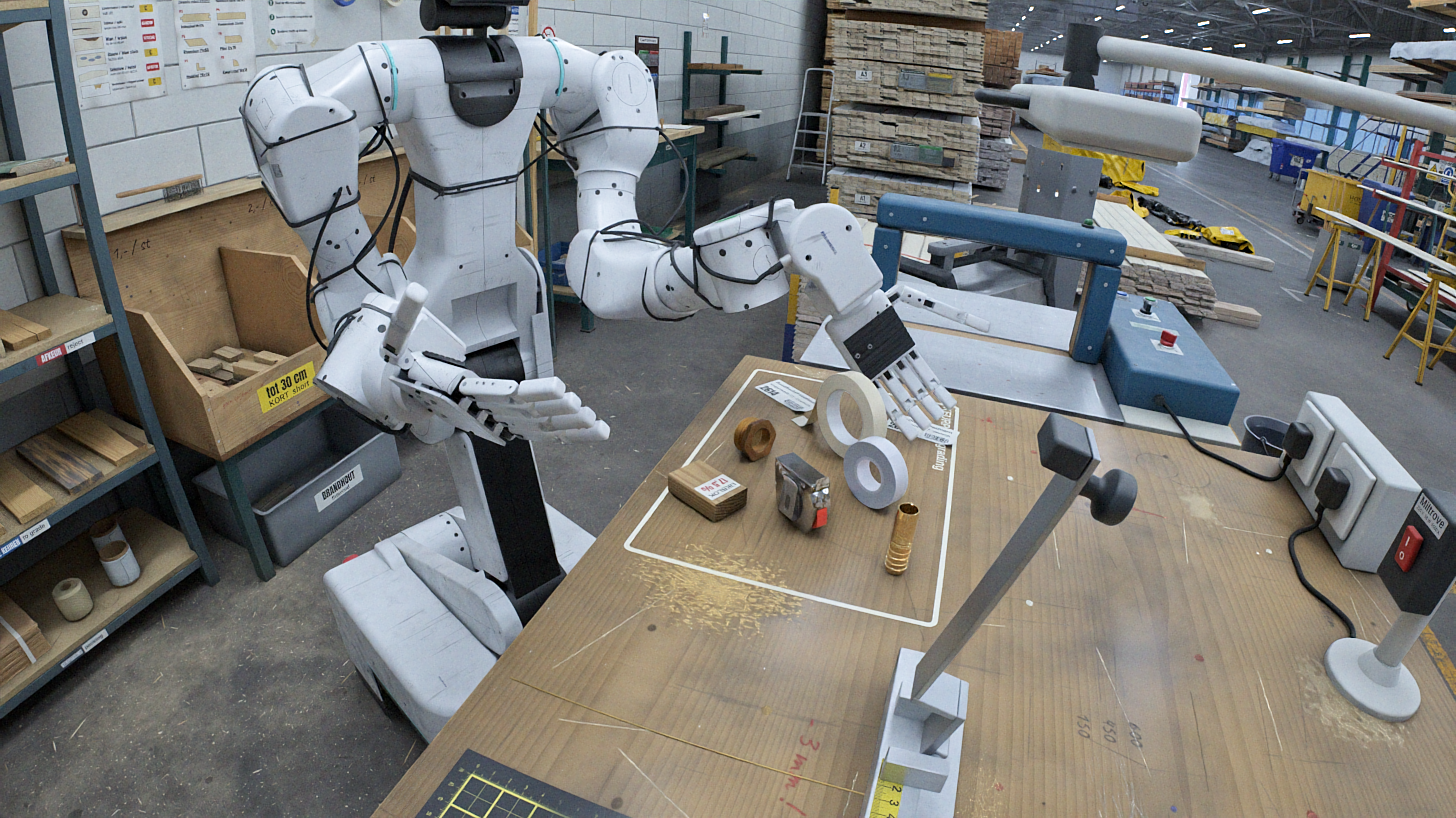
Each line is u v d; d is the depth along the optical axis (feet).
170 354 4.688
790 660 1.706
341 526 6.538
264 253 6.150
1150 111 0.968
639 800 1.331
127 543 5.244
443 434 3.193
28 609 4.380
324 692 4.708
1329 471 2.045
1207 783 1.300
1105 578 1.980
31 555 4.867
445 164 2.646
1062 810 1.287
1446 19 27.269
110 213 5.222
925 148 13.506
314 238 2.554
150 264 5.668
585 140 3.161
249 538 5.454
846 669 1.680
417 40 2.426
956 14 12.451
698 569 2.008
